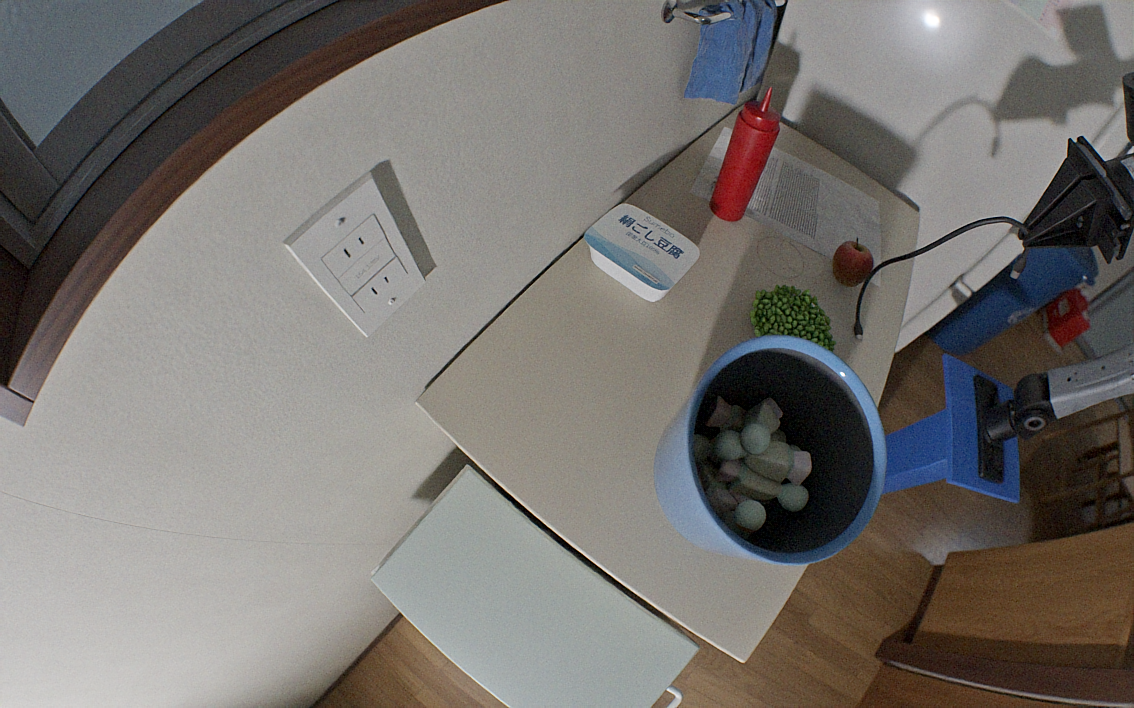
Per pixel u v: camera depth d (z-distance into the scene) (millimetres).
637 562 338
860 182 601
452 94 219
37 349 58
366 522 472
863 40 450
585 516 357
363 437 367
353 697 819
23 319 58
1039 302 890
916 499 1131
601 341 438
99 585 108
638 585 328
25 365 52
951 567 891
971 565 802
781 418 350
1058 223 165
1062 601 368
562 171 385
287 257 192
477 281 387
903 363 1389
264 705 449
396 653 914
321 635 538
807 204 555
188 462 180
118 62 81
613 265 448
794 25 517
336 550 437
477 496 479
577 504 362
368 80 165
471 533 457
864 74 500
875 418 236
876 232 541
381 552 576
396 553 439
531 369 422
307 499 331
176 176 101
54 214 81
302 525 342
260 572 304
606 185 482
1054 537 949
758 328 427
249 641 329
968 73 346
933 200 569
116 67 81
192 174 108
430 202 270
